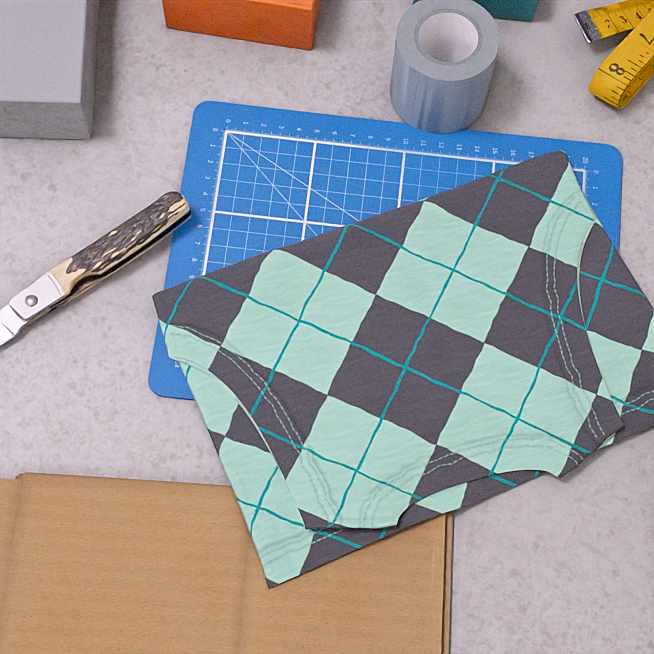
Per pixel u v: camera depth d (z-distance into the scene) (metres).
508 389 0.694
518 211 0.732
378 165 0.745
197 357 0.695
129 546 0.658
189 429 0.689
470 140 0.752
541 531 0.674
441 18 0.730
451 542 0.667
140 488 0.669
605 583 0.666
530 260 0.721
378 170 0.744
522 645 0.653
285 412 0.686
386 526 0.655
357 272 0.716
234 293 0.708
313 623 0.647
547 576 0.666
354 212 0.734
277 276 0.711
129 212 0.733
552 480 0.684
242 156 0.745
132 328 0.708
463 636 0.654
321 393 0.690
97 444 0.684
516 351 0.701
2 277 0.717
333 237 0.717
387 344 0.701
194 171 0.740
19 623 0.644
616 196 0.742
